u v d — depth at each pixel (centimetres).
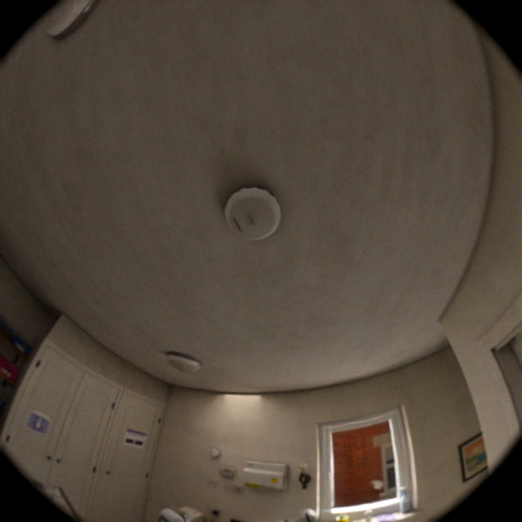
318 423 115.1
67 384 76.5
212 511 51.1
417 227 34.6
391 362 99.0
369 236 37.9
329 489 58.8
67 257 51.5
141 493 57.1
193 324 67.7
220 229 39.9
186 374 130.5
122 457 76.5
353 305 54.0
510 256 18.3
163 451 112.4
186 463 99.5
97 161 29.3
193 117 25.5
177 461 101.6
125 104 22.3
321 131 25.9
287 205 35.3
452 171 24.0
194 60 18.6
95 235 43.2
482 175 21.1
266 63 19.2
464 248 35.8
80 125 23.0
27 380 43.1
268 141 28.0
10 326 63.3
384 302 52.8
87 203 36.3
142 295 59.2
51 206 36.4
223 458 101.8
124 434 97.1
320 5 10.1
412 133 22.2
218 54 18.1
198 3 10.4
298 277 47.3
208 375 121.2
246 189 31.2
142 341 92.2
